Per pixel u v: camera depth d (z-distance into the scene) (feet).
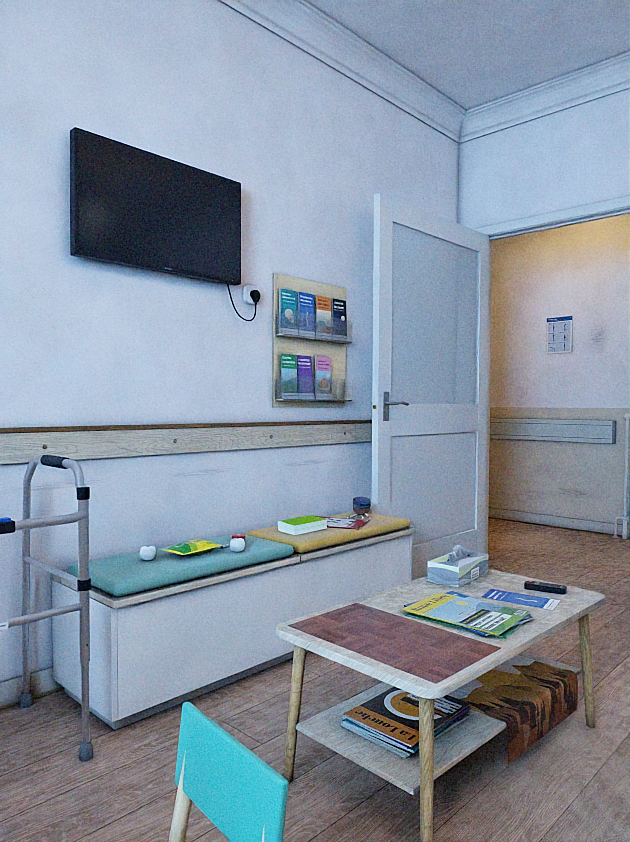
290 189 9.521
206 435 8.433
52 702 6.760
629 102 10.696
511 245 17.510
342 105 10.337
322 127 10.000
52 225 6.885
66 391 7.055
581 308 16.192
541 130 11.797
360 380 10.874
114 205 7.142
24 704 6.628
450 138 12.780
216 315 8.564
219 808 2.908
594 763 5.644
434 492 11.496
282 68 9.331
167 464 8.057
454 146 12.909
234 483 8.878
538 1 9.072
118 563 6.810
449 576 6.550
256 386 9.130
